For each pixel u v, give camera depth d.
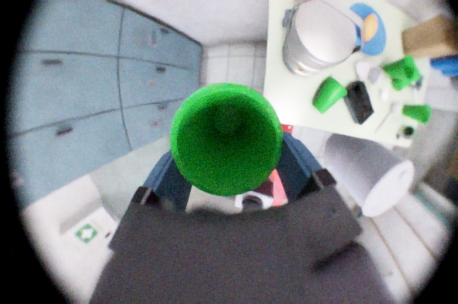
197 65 1.056
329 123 0.321
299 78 0.320
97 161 0.281
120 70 0.364
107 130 0.342
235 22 0.652
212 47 1.098
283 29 0.289
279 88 0.350
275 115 0.067
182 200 0.062
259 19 0.587
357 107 0.234
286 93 0.347
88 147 0.238
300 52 0.169
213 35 0.869
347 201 1.031
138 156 0.807
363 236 0.624
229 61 1.090
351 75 0.252
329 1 0.075
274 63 0.332
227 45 1.046
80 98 0.188
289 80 0.332
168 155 0.063
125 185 0.640
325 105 0.266
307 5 0.117
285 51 0.260
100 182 0.411
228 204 1.425
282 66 0.327
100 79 0.268
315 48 0.137
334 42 0.121
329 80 0.248
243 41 0.981
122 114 0.435
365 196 0.353
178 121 0.059
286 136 0.073
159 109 0.709
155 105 0.666
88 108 0.232
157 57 0.586
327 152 0.917
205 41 1.000
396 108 0.187
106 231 0.308
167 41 0.621
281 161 0.076
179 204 0.057
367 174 0.384
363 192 0.375
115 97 0.370
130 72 0.428
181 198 0.062
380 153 0.363
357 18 0.068
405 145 0.187
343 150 0.675
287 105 0.356
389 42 0.146
